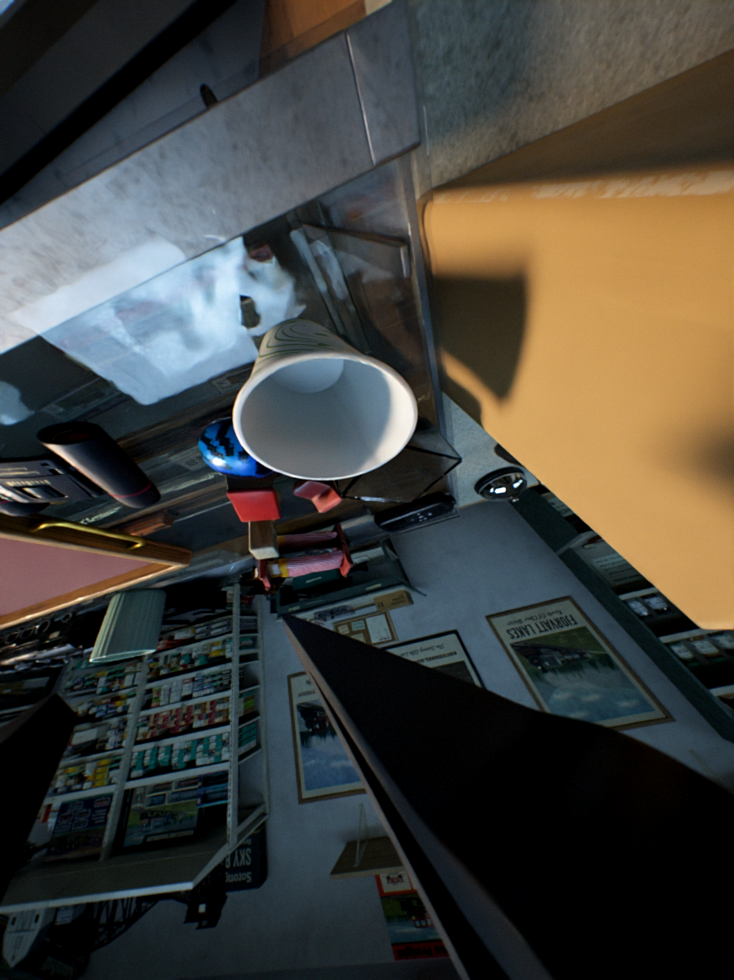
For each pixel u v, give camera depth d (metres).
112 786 1.609
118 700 1.912
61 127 0.392
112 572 0.379
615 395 0.089
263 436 0.134
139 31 0.342
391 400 0.134
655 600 1.408
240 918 1.329
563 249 0.079
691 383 0.068
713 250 0.053
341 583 2.034
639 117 0.100
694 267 0.056
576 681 1.461
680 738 1.250
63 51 0.343
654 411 0.080
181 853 1.287
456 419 0.301
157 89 0.419
